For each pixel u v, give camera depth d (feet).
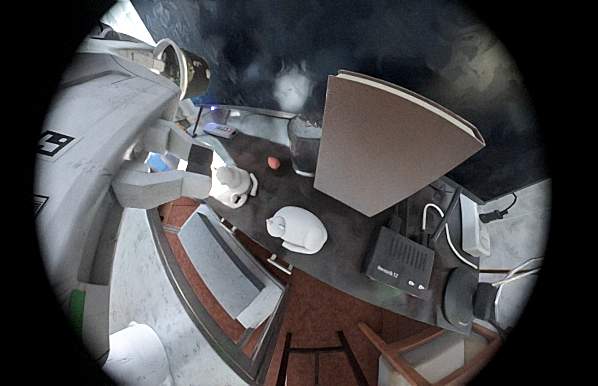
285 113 0.809
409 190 0.364
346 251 0.629
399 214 0.678
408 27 0.167
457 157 0.180
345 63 0.381
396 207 0.657
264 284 2.068
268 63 0.520
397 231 0.582
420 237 0.556
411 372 0.517
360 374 0.782
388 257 0.512
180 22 0.342
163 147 0.201
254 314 1.809
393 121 0.240
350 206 0.734
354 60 0.354
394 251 0.519
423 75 0.255
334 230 0.687
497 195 0.290
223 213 0.791
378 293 0.503
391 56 0.271
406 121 0.218
